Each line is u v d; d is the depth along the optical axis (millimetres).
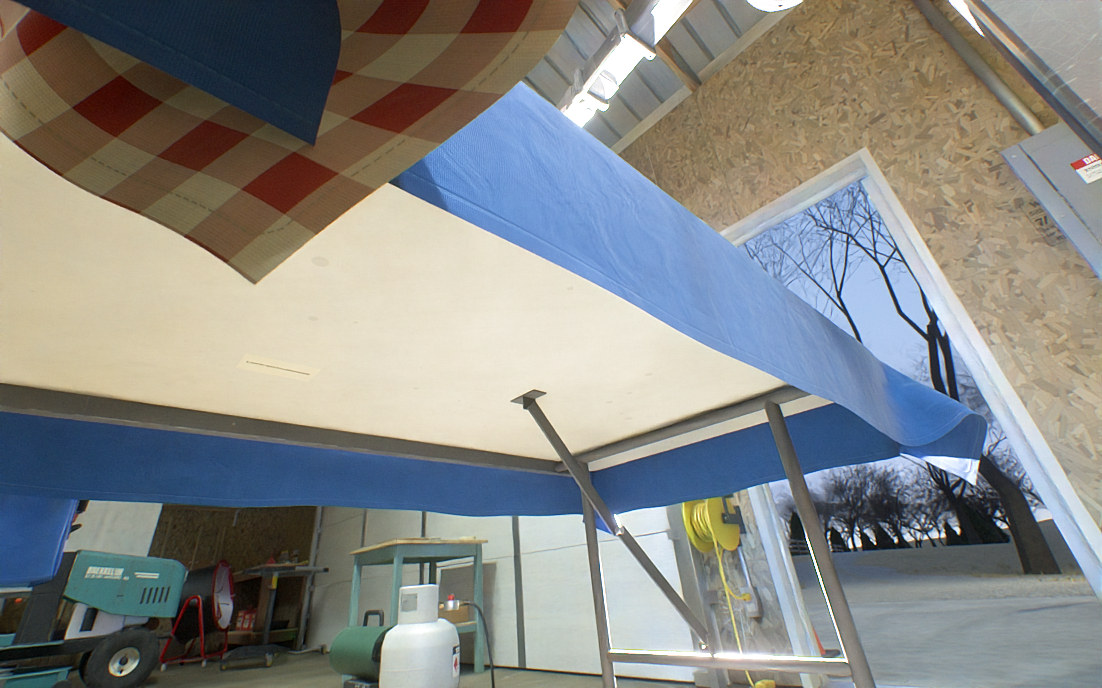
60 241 384
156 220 171
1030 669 1818
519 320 552
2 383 594
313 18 208
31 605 3063
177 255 409
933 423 755
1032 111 1744
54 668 3074
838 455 903
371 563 3165
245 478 787
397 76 196
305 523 6288
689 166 2932
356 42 212
